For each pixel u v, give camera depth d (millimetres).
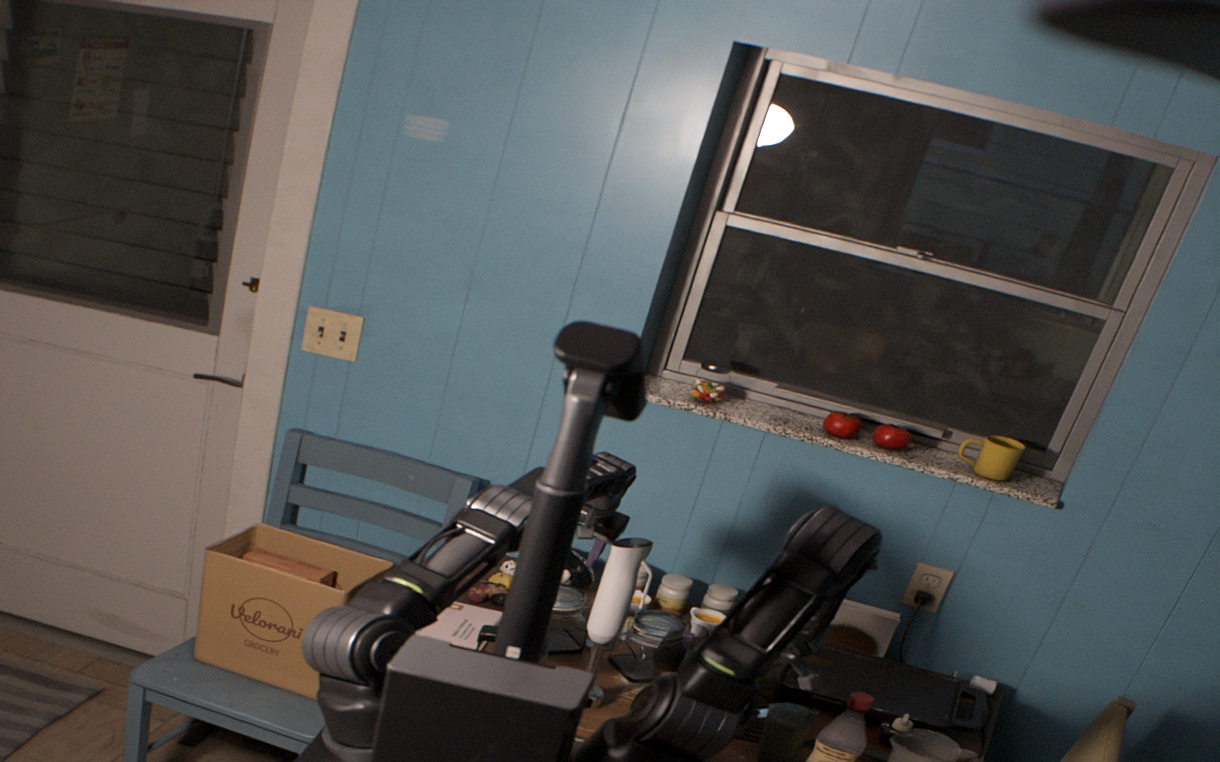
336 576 2928
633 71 2373
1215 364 2448
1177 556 2685
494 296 2701
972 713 2718
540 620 1672
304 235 2697
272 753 3439
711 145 2495
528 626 1672
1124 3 289
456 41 2405
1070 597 2793
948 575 2825
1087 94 2218
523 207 2577
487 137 2507
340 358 2852
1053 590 2793
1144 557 2704
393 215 2643
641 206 2526
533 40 2376
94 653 3657
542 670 1612
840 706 2667
